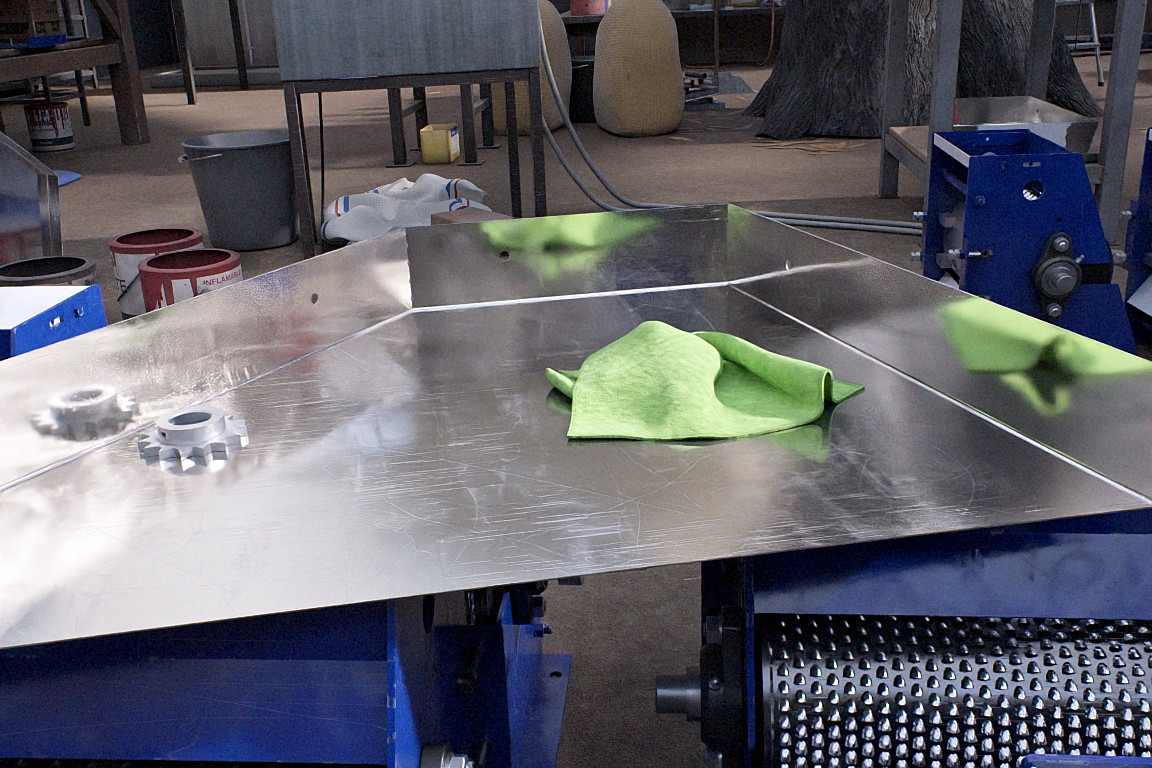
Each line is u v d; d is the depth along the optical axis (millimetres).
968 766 664
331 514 632
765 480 651
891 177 3215
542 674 1107
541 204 2670
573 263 1025
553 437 723
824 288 892
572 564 568
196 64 8265
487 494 648
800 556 693
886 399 763
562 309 995
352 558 583
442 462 693
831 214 3063
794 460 675
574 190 3549
